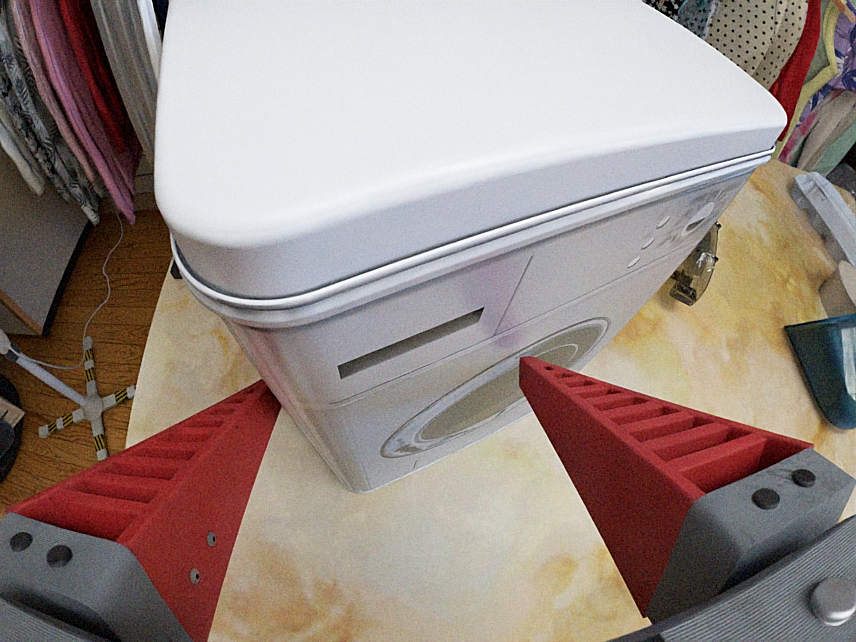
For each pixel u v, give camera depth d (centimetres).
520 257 7.5
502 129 5.5
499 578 23.8
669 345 34.4
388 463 19.7
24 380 106.1
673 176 7.5
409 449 18.8
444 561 24.3
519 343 12.3
